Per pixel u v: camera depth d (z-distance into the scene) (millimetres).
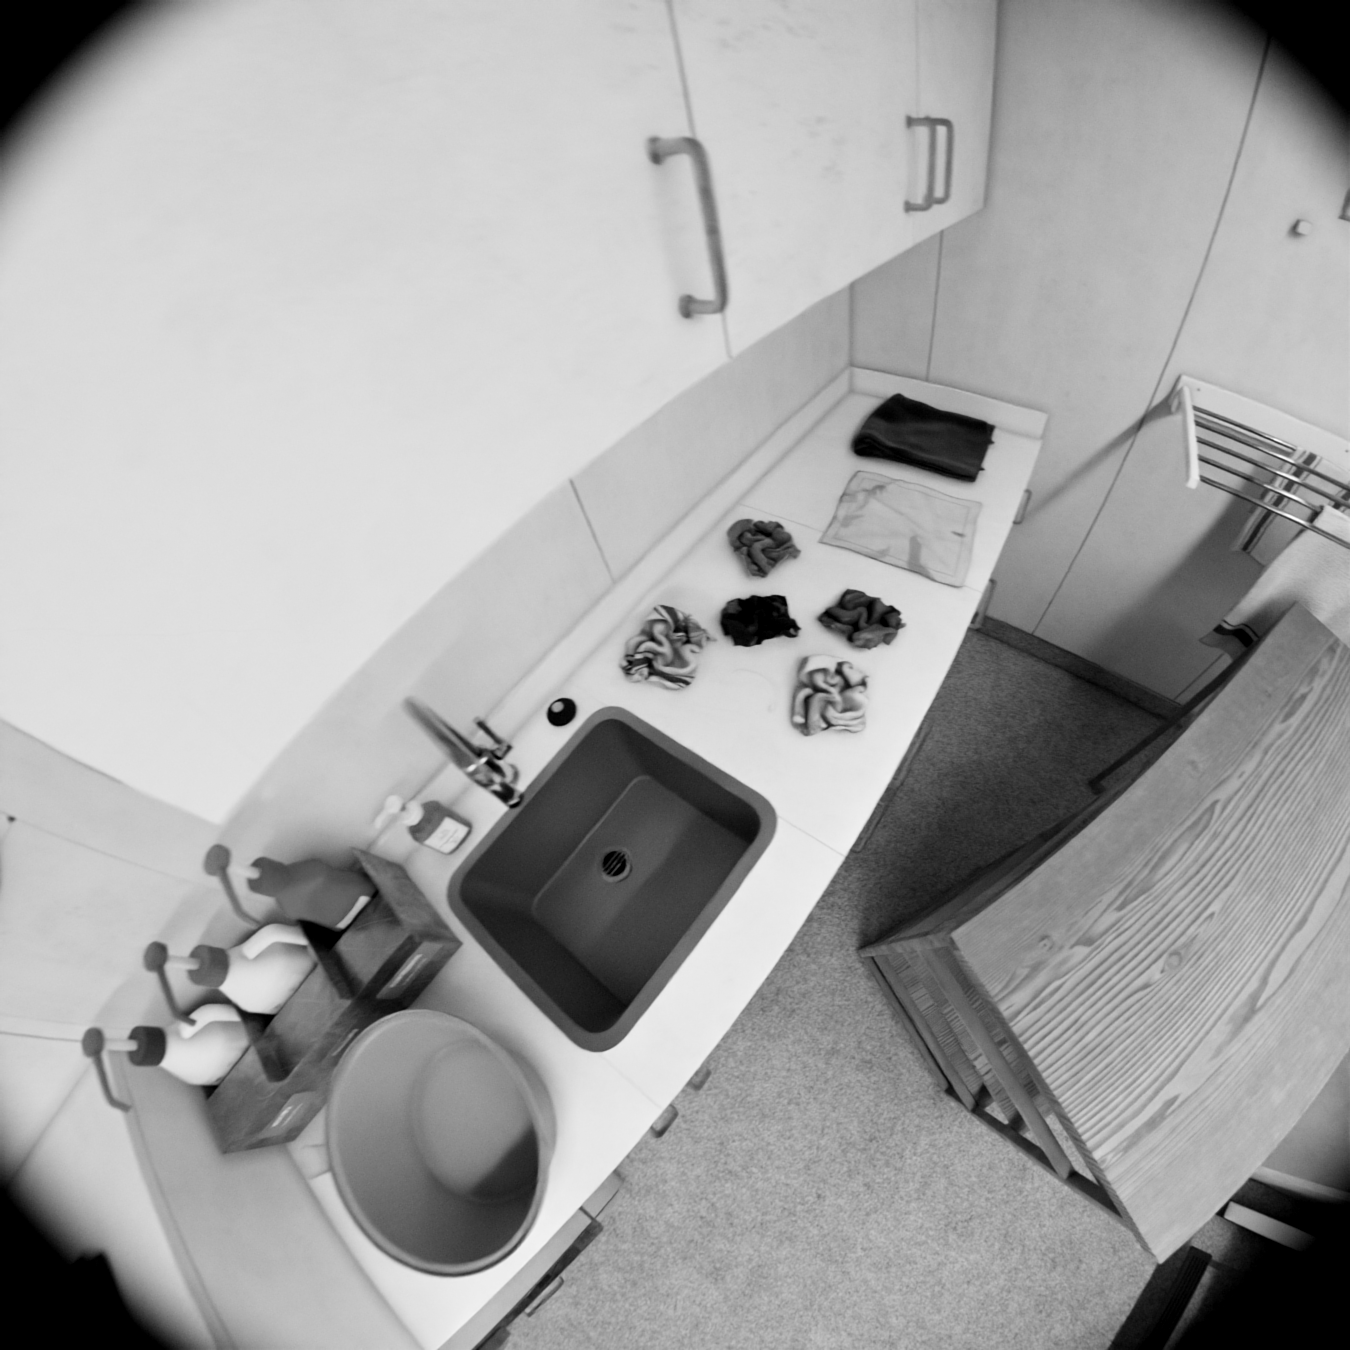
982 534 983
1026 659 1739
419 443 245
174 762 196
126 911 418
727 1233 910
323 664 253
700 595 1027
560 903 947
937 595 914
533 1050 591
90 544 136
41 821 317
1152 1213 270
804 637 918
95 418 120
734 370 969
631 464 867
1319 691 533
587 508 833
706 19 211
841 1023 1205
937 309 1082
